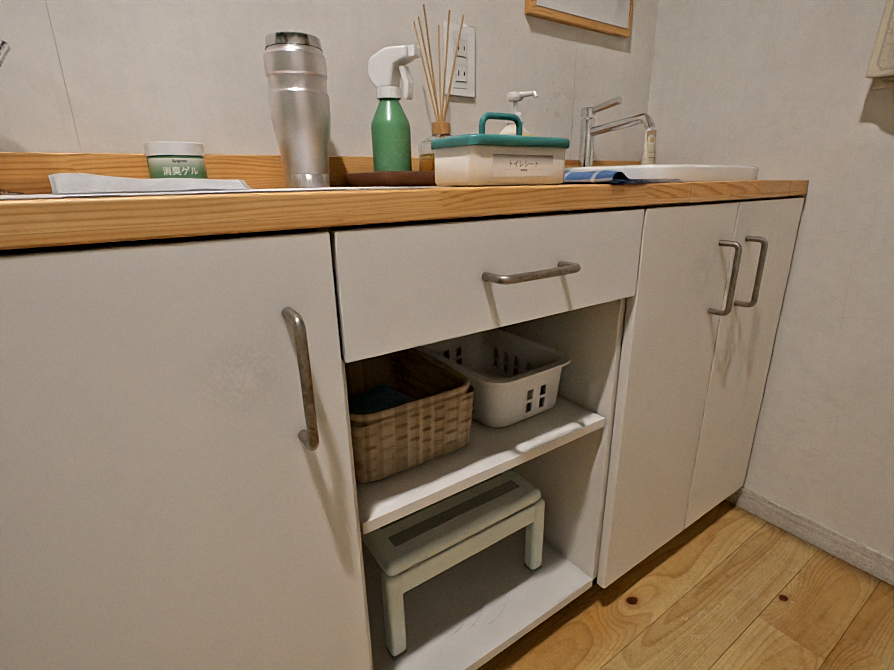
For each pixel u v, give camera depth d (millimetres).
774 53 955
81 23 570
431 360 749
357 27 753
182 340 364
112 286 330
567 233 577
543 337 863
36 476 332
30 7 542
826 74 893
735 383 974
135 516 376
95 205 311
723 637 853
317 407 444
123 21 592
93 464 350
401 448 617
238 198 359
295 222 388
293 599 483
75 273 316
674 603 924
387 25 779
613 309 722
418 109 847
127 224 324
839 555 1023
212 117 672
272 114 640
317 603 501
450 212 471
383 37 780
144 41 608
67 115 584
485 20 878
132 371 350
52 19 555
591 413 785
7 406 313
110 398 346
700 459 970
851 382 952
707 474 1010
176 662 427
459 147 535
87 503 354
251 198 364
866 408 940
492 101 931
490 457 665
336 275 427
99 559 369
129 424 357
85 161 594
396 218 439
